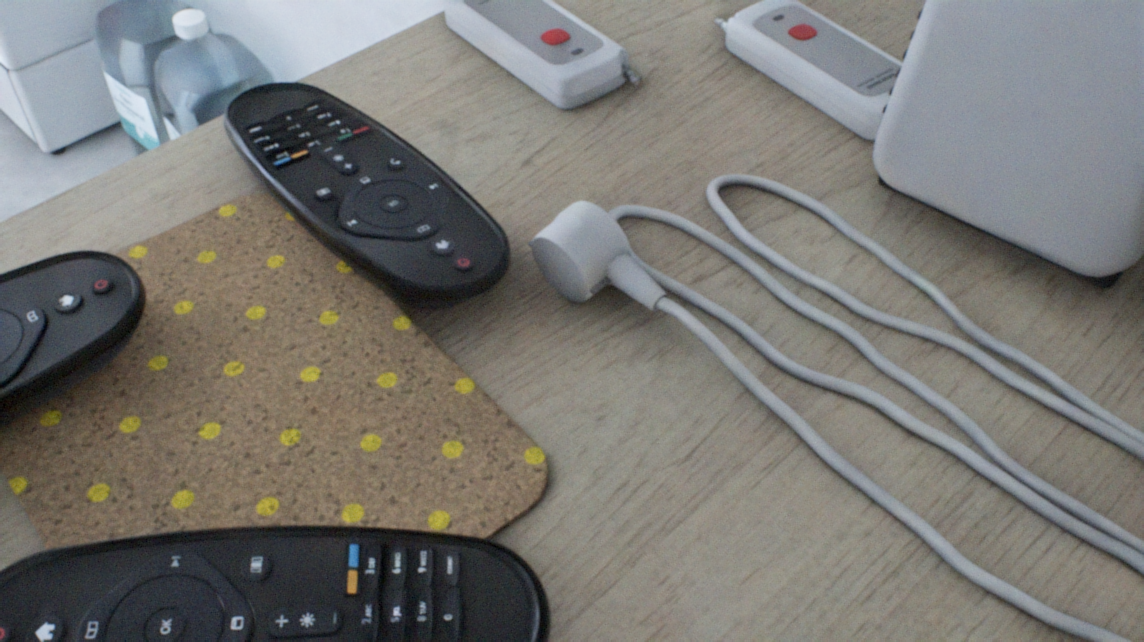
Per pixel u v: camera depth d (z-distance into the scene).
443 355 0.455
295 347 0.458
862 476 0.412
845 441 0.430
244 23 1.718
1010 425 0.437
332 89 0.594
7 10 1.700
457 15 0.620
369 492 0.407
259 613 0.348
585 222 0.462
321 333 0.463
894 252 0.507
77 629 0.341
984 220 0.489
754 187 0.539
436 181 0.503
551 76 0.572
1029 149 0.454
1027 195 0.467
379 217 0.480
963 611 0.380
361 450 0.421
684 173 0.546
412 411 0.434
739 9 0.656
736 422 0.437
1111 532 0.397
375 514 0.401
